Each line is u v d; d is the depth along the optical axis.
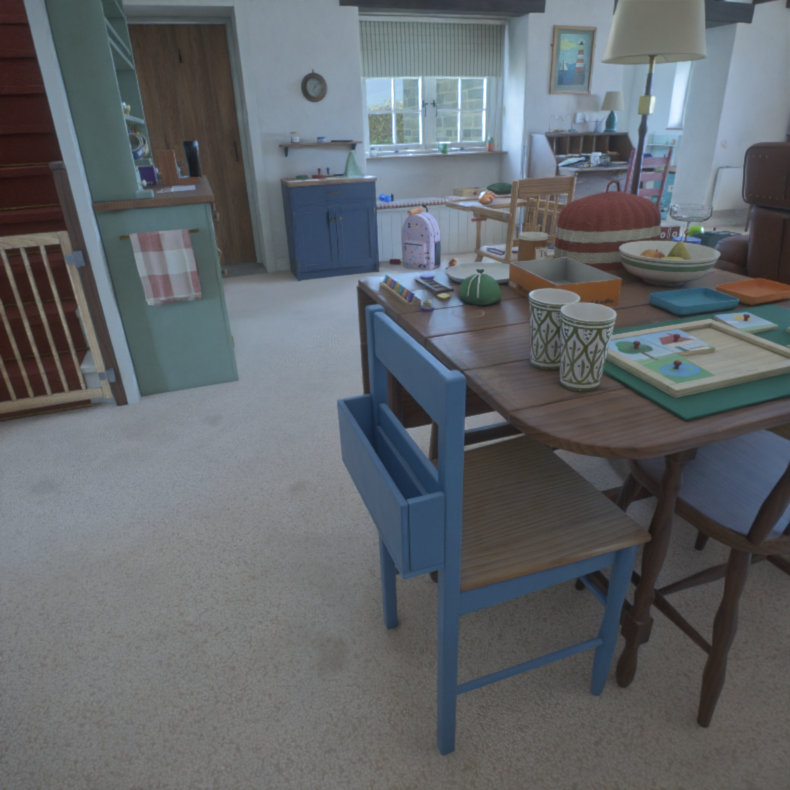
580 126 5.125
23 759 1.073
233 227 4.933
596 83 5.002
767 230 2.181
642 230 1.496
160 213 2.299
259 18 3.956
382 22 4.544
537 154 4.929
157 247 2.295
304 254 4.361
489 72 4.979
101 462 2.073
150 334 2.486
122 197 2.245
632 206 1.471
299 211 4.214
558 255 1.555
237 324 3.505
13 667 1.268
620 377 0.873
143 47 4.173
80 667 1.266
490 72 4.982
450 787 1.013
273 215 4.557
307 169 4.496
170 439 2.216
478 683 1.016
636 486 1.232
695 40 2.074
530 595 1.430
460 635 1.324
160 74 4.282
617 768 1.032
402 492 0.991
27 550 1.636
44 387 2.401
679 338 0.986
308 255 4.381
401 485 0.989
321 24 4.101
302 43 4.113
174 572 1.542
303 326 3.428
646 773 1.021
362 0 4.116
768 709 1.122
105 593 1.475
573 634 1.315
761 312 1.140
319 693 1.196
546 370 0.920
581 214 1.467
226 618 1.390
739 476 1.115
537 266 1.381
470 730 1.111
